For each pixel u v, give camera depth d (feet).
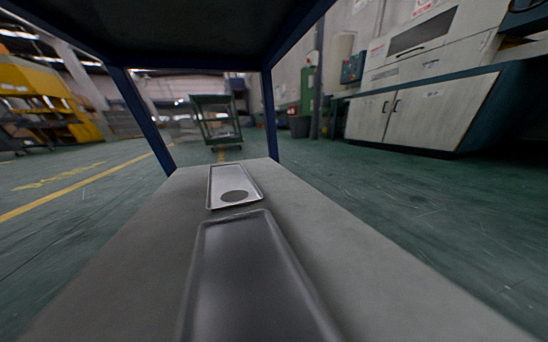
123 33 1.449
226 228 1.106
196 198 1.591
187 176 2.285
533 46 2.714
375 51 4.857
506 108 3.424
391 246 0.886
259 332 0.553
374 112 5.354
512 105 3.438
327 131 9.320
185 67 2.059
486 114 3.307
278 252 0.882
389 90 4.775
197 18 1.300
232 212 1.308
